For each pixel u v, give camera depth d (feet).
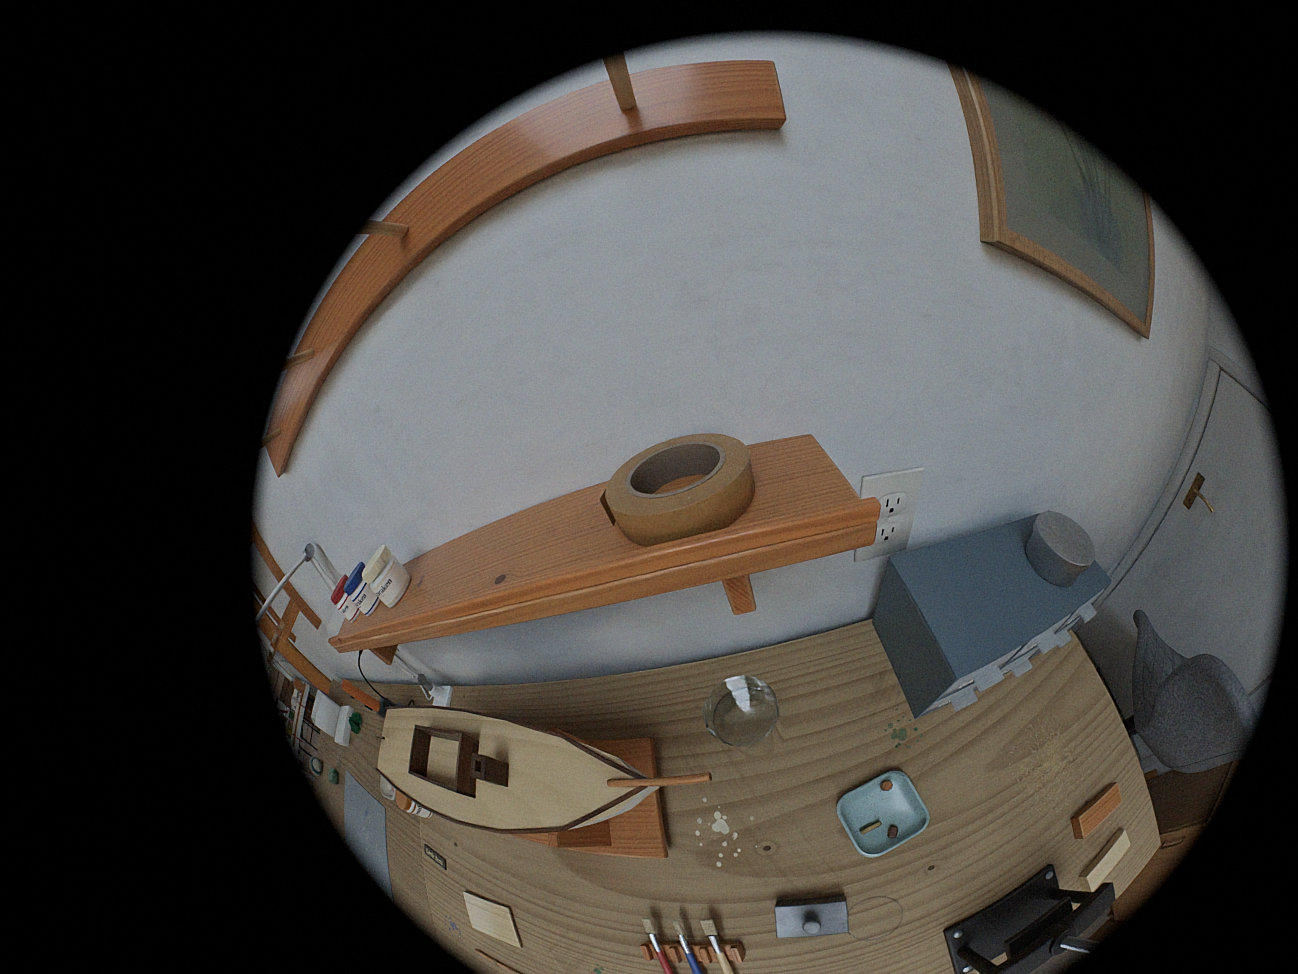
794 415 0.749
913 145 0.237
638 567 0.479
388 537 0.581
